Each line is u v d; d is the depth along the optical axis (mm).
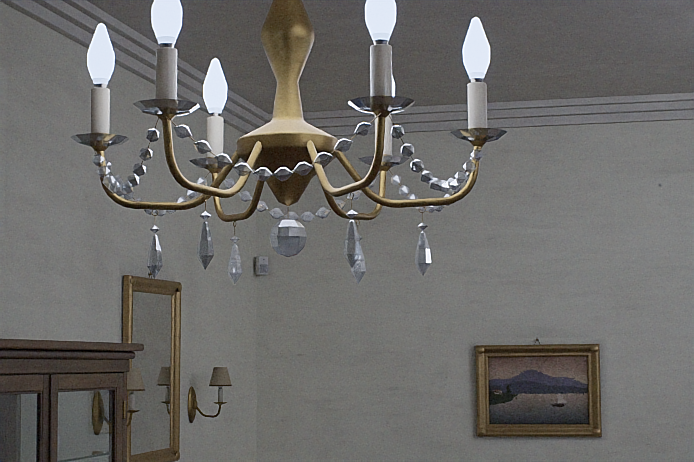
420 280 6876
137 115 5521
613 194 6690
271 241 7080
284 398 6984
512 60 5837
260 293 7067
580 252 6701
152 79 5610
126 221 5374
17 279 4444
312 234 7032
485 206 6834
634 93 6571
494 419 6711
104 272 5146
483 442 6724
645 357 6579
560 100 6695
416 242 6899
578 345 6621
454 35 5384
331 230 7010
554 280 6718
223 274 6549
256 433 6998
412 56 5749
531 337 6718
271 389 7004
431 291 6857
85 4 4802
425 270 6875
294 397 6972
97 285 5078
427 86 6376
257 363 7035
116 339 5239
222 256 6543
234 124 6683
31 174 4567
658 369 6559
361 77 6165
